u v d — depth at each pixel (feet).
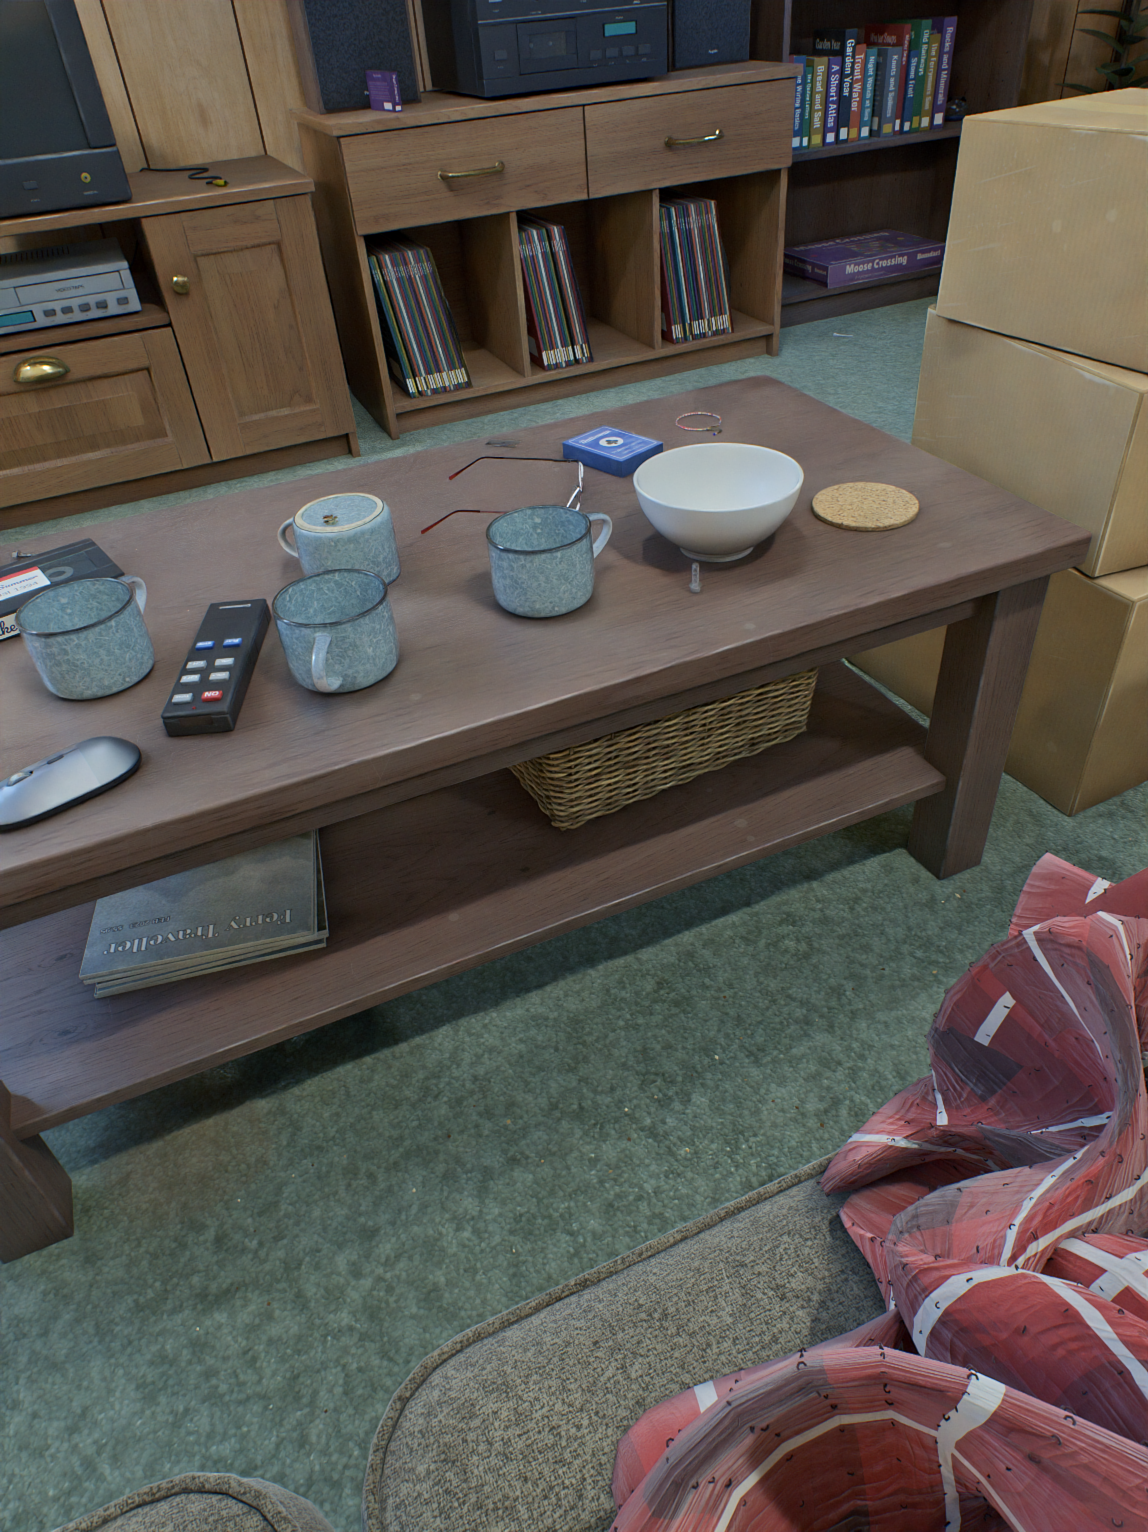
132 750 2.396
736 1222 1.495
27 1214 2.825
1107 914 1.301
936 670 4.456
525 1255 2.818
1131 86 9.172
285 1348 2.670
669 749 3.473
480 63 6.762
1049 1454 0.748
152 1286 2.823
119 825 2.244
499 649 2.715
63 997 3.069
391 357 7.881
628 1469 1.197
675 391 8.299
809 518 3.203
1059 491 3.601
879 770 3.639
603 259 8.723
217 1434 2.521
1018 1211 1.123
